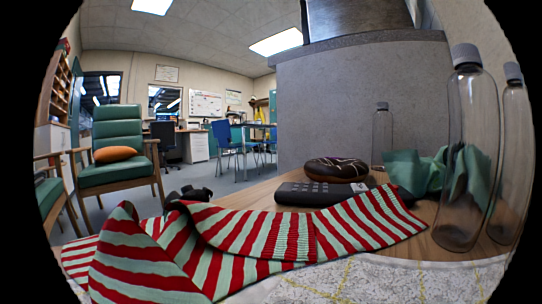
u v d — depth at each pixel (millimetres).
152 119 2655
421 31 251
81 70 984
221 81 4118
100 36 1013
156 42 2061
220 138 1943
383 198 144
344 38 385
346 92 413
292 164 550
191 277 62
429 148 302
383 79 348
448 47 216
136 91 2300
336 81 425
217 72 3960
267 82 4824
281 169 580
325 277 71
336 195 161
